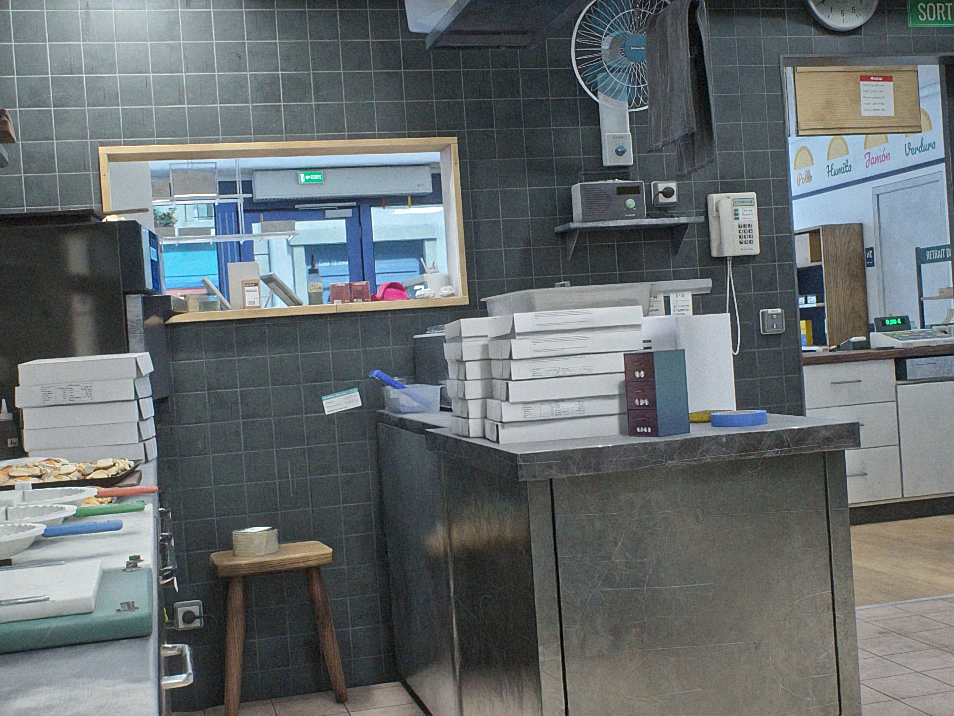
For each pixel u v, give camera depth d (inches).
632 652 93.77
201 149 157.73
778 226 178.07
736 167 176.50
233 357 159.36
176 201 380.25
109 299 135.75
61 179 154.28
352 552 162.98
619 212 166.64
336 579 162.46
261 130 160.28
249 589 159.73
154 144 157.02
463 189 166.78
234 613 148.50
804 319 423.92
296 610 161.18
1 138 129.35
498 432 99.28
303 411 161.51
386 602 164.06
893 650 162.90
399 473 149.68
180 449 157.68
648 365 95.57
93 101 155.24
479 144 167.34
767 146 177.69
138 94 156.56
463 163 166.79
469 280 166.98
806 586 97.32
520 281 168.68
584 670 92.84
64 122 154.39
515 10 145.27
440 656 134.00
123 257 135.90
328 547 153.58
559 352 98.85
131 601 39.11
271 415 160.48
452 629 119.33
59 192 154.22
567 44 170.41
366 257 437.85
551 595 91.98
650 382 95.52
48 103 153.93
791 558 97.01
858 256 386.15
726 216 172.61
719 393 112.32
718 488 95.52
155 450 134.32
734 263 176.38
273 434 160.56
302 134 161.59
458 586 116.63
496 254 167.87
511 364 98.30
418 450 137.67
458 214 165.91
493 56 167.85
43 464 106.89
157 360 144.76
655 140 120.04
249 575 159.74
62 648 37.85
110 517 62.66
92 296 135.54
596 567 93.09
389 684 163.20
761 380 177.34
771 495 96.61
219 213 425.30
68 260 135.22
